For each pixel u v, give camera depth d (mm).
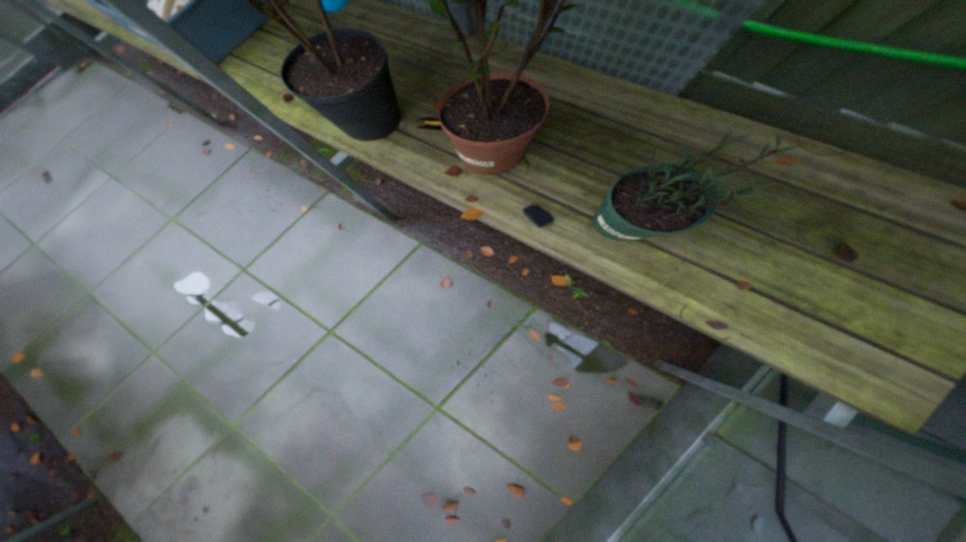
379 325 780
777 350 343
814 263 358
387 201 866
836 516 326
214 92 1080
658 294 376
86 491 787
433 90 504
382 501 679
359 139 492
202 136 1035
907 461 264
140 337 878
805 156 390
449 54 517
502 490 650
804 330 344
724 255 375
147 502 757
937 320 328
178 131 1058
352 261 836
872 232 357
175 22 506
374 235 846
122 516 760
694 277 374
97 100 1165
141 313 898
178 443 783
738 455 453
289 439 744
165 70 1149
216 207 953
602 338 696
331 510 691
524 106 346
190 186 988
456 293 771
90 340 900
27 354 922
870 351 330
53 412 859
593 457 641
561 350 701
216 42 568
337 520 686
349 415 737
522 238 419
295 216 901
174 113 1084
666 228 308
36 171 1118
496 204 437
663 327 681
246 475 738
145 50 643
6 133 1199
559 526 615
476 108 353
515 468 656
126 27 615
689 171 291
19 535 651
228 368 813
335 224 873
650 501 512
